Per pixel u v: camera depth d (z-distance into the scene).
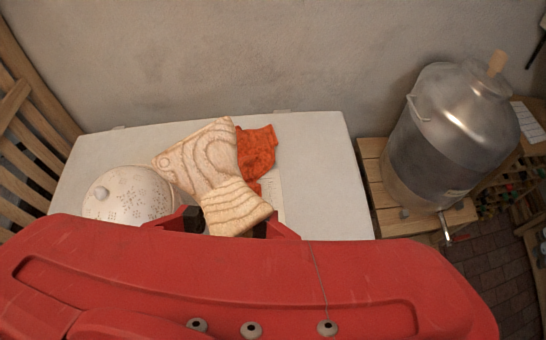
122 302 0.058
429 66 0.558
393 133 0.742
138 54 0.587
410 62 0.642
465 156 0.469
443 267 0.070
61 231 0.081
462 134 0.442
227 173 0.129
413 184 0.663
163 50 0.592
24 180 0.613
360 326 0.056
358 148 0.924
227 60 0.643
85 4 0.424
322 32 0.575
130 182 0.369
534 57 0.516
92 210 0.334
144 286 0.063
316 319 0.060
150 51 0.586
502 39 0.513
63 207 0.549
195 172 0.122
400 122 0.678
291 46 0.612
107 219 0.328
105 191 0.338
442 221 0.673
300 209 0.533
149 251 0.081
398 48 0.608
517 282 1.010
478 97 0.428
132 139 0.674
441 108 0.472
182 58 0.624
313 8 0.520
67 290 0.055
